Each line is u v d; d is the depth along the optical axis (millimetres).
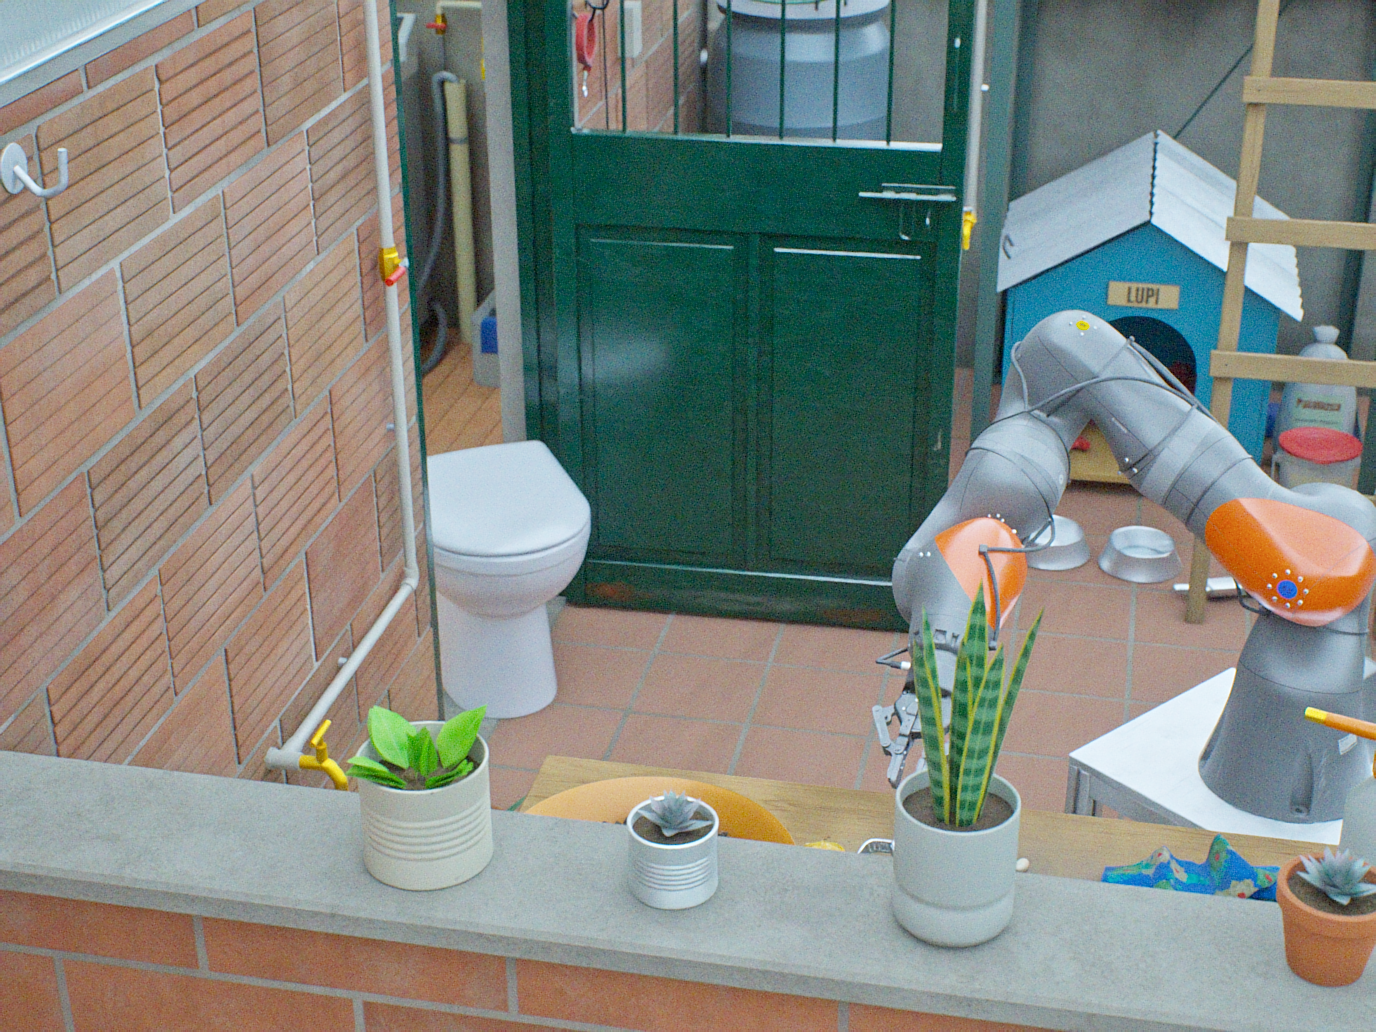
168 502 2805
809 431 4618
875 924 1911
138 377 2687
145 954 2055
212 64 2817
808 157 4336
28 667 2475
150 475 2745
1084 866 2506
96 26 2617
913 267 4409
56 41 2548
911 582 2671
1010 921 1914
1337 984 1824
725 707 4515
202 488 2906
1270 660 2857
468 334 6429
